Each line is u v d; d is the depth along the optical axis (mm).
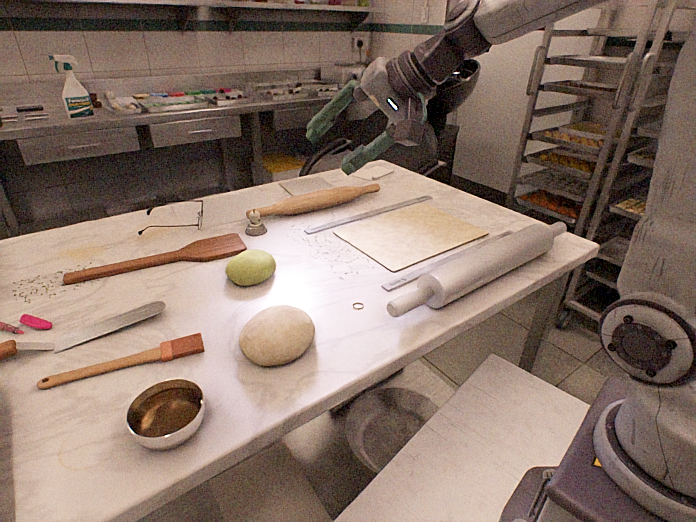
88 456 462
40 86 2175
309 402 533
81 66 2260
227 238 891
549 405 734
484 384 773
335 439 1207
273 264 772
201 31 2537
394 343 633
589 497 377
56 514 408
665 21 1381
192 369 578
